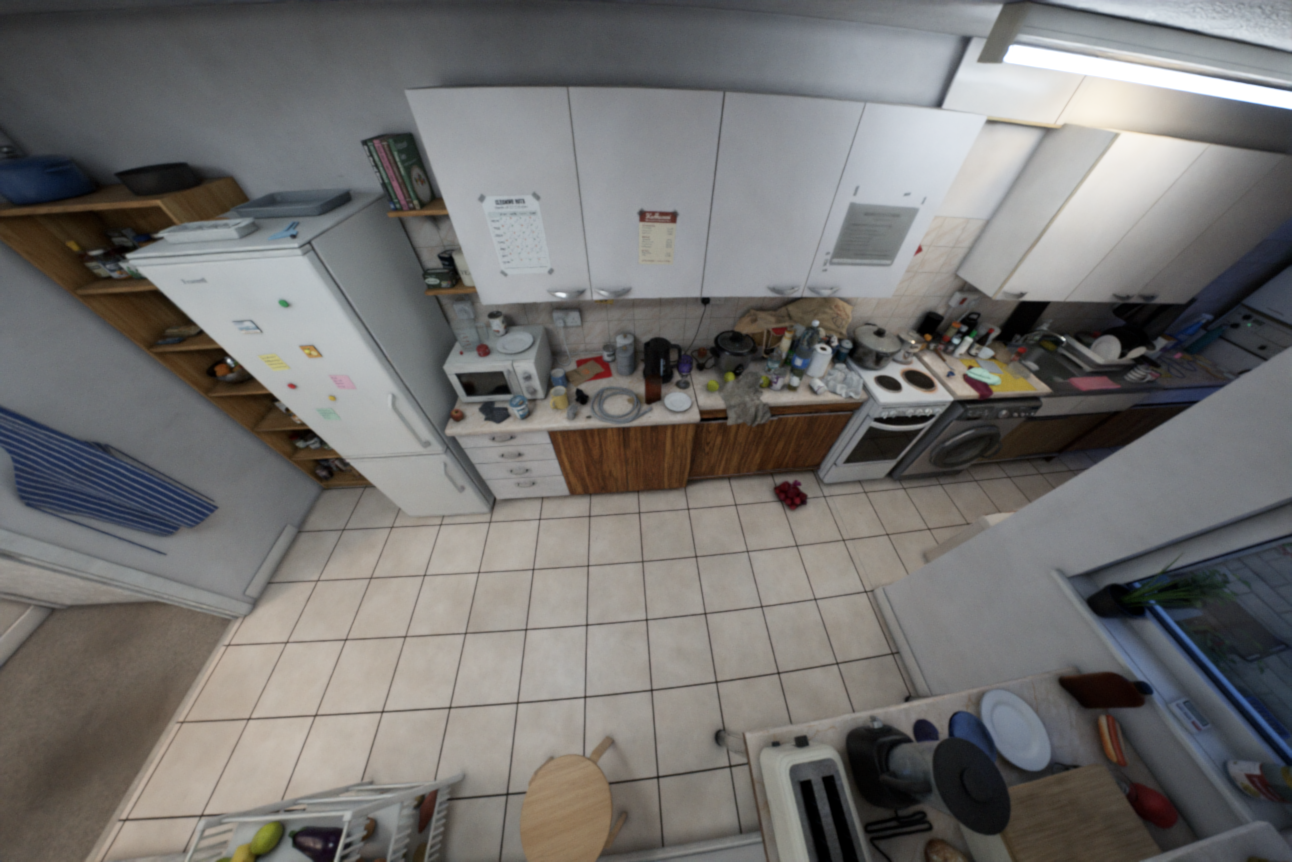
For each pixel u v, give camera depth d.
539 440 1.830
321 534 2.109
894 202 1.306
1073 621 1.013
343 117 1.153
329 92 1.097
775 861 0.732
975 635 1.354
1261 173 1.301
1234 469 0.695
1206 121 1.348
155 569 1.401
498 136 1.036
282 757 1.391
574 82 1.170
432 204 1.319
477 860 1.233
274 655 1.650
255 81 1.046
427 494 1.986
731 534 2.239
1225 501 0.710
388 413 1.467
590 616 1.878
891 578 2.057
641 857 1.211
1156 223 1.447
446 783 1.267
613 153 1.109
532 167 1.112
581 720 1.560
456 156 1.060
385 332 1.306
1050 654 1.078
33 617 1.629
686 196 1.235
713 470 2.347
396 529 2.163
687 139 1.099
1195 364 2.250
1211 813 0.723
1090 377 2.023
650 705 1.612
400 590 1.912
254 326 1.084
